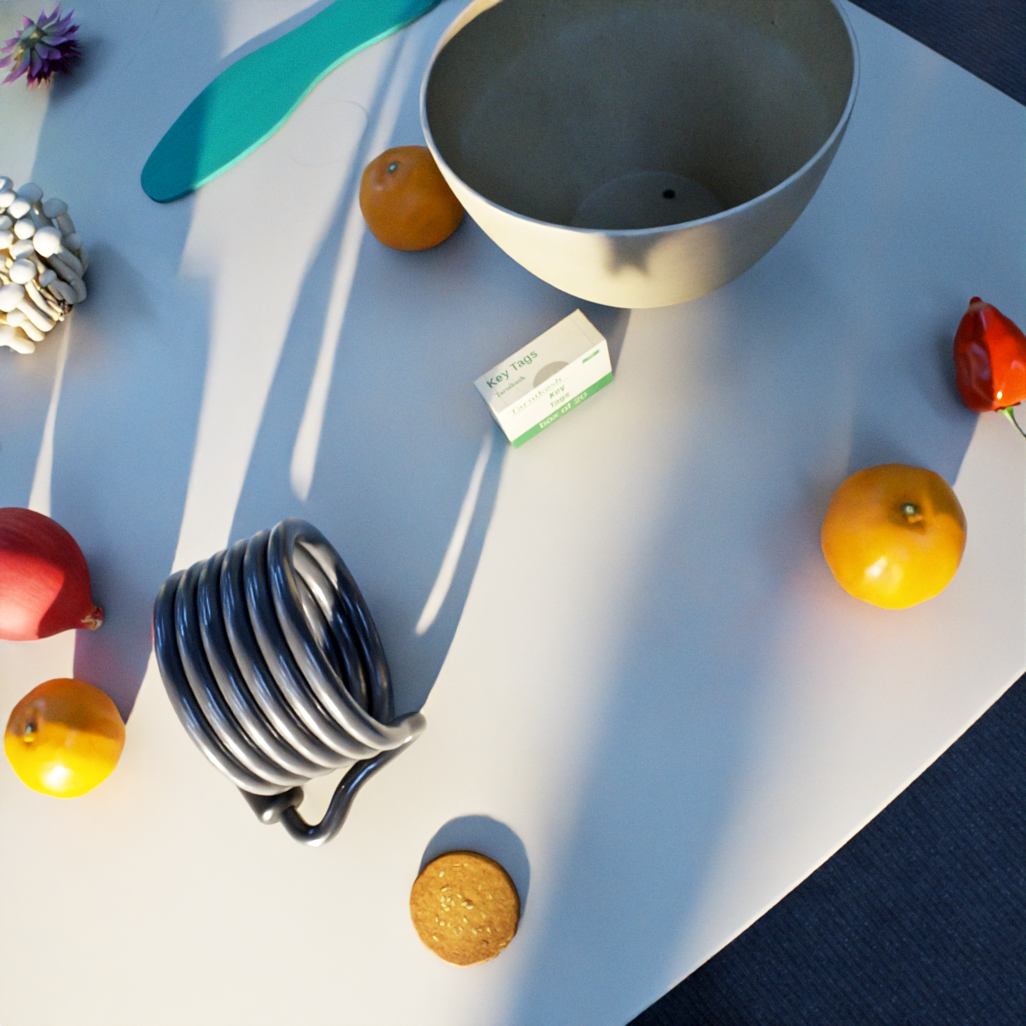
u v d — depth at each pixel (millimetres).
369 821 341
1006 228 361
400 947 321
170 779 368
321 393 417
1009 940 849
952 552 280
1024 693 933
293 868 342
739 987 904
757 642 329
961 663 307
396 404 405
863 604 323
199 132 507
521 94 371
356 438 404
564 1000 300
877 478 292
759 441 356
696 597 341
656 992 294
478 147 360
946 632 312
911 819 920
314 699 270
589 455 372
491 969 310
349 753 286
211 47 545
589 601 351
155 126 528
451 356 406
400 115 473
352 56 503
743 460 355
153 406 443
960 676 305
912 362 351
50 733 335
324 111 490
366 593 376
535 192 394
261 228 468
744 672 326
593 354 349
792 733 314
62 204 458
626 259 281
